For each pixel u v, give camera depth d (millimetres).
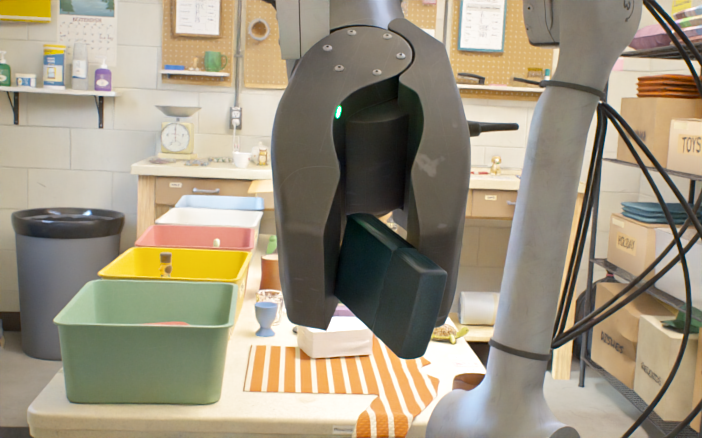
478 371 1666
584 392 3980
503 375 694
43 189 4441
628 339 3597
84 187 4453
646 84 3648
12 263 4476
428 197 343
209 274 2053
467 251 4626
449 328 1864
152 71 4404
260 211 2830
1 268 4476
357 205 416
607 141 4602
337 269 375
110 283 1682
